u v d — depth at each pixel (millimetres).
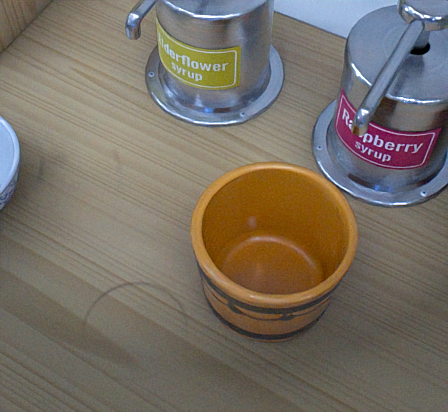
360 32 545
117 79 666
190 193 603
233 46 582
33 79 665
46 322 543
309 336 539
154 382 520
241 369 525
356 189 601
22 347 533
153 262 569
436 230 586
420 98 513
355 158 588
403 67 524
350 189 601
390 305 552
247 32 576
